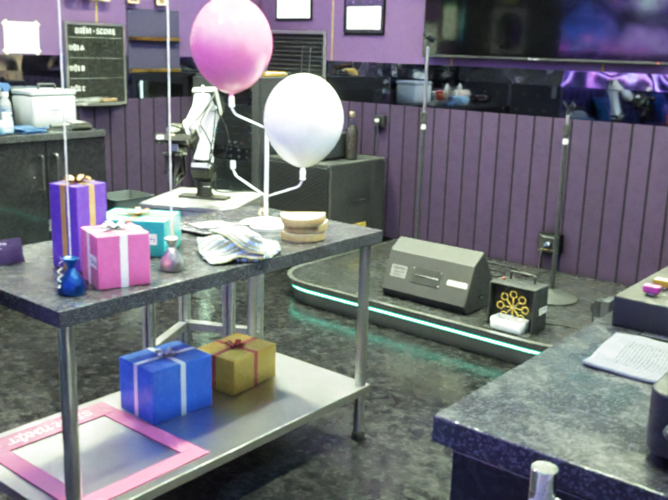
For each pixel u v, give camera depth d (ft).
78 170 14.368
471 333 12.145
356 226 9.053
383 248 16.752
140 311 13.653
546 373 3.663
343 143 16.626
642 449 2.983
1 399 10.187
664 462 2.868
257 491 8.261
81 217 6.892
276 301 14.397
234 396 8.883
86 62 15.713
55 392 10.434
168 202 10.401
